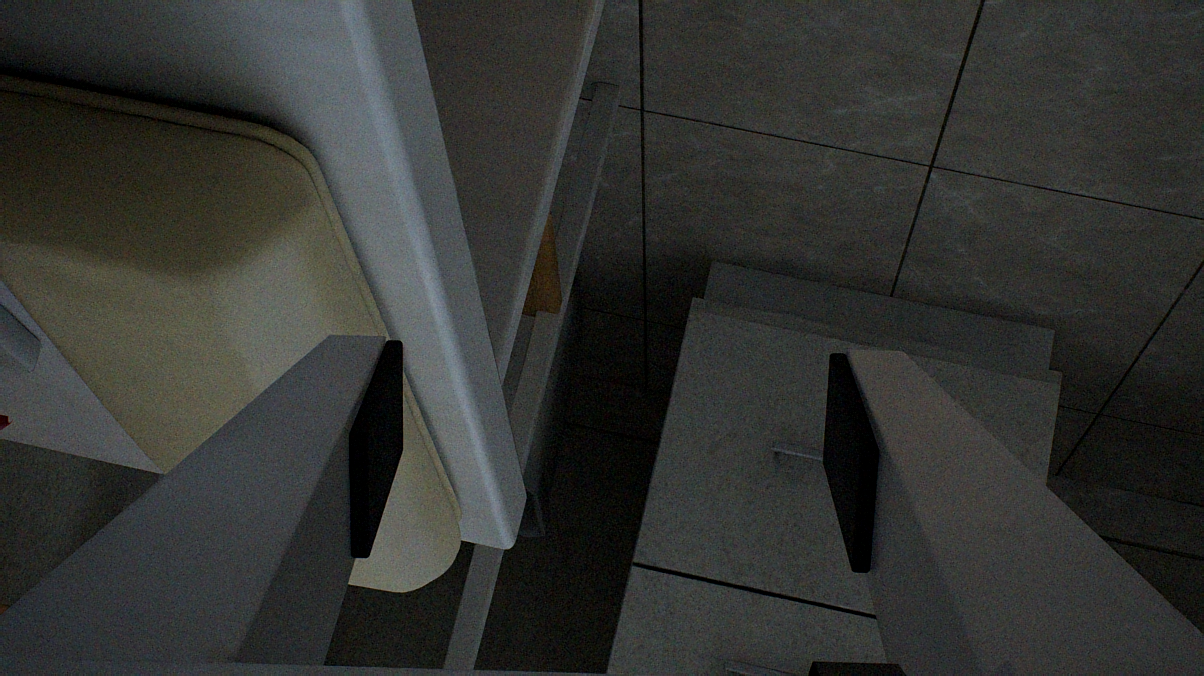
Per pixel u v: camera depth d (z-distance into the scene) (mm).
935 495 177
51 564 1647
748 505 2095
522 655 2640
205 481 175
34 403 646
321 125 379
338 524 190
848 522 203
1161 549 2668
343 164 395
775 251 2206
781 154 1972
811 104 1857
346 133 380
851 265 2193
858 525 198
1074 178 1874
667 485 2106
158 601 148
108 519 1766
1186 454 2513
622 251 2311
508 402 2333
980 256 2091
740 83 1850
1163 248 1971
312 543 173
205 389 434
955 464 185
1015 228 2007
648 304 2455
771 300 2252
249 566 155
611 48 1844
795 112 1880
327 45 346
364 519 198
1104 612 151
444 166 430
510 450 628
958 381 2143
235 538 161
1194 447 2482
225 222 371
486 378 549
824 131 1903
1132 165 1823
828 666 115
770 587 2061
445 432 564
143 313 397
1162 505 2690
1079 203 1921
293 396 201
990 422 2124
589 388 2774
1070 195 1909
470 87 738
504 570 2685
